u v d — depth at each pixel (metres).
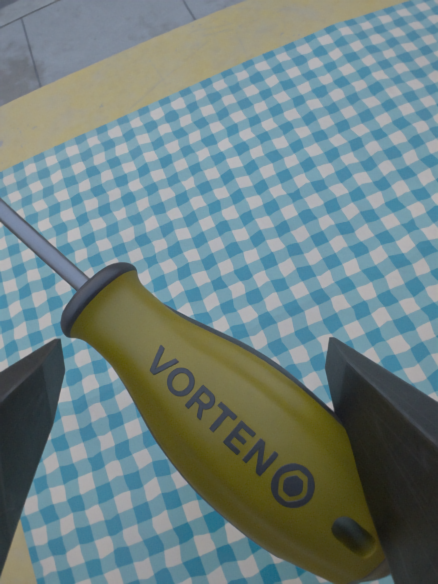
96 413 0.218
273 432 0.105
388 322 0.211
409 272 0.218
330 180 0.243
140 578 0.190
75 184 0.269
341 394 0.115
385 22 0.278
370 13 0.282
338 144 0.250
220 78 0.282
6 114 0.302
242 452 0.104
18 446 0.099
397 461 0.092
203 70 0.287
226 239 0.240
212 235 0.243
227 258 0.236
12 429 0.096
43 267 0.252
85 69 0.305
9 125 0.298
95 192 0.265
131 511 0.200
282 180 0.248
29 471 0.104
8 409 0.094
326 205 0.238
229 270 0.234
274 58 0.280
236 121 0.267
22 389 0.099
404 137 0.244
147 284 0.239
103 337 0.116
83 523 0.201
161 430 0.113
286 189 0.245
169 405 0.109
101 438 0.214
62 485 0.209
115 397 0.219
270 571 0.183
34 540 0.202
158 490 0.201
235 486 0.105
